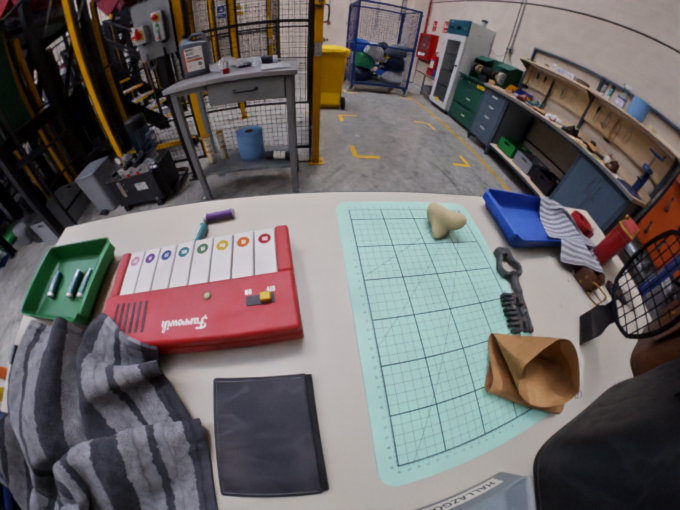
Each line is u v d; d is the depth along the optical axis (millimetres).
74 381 103
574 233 329
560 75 1319
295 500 128
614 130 1017
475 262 293
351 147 2184
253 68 987
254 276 214
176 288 196
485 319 241
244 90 982
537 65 1572
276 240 249
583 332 230
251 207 327
